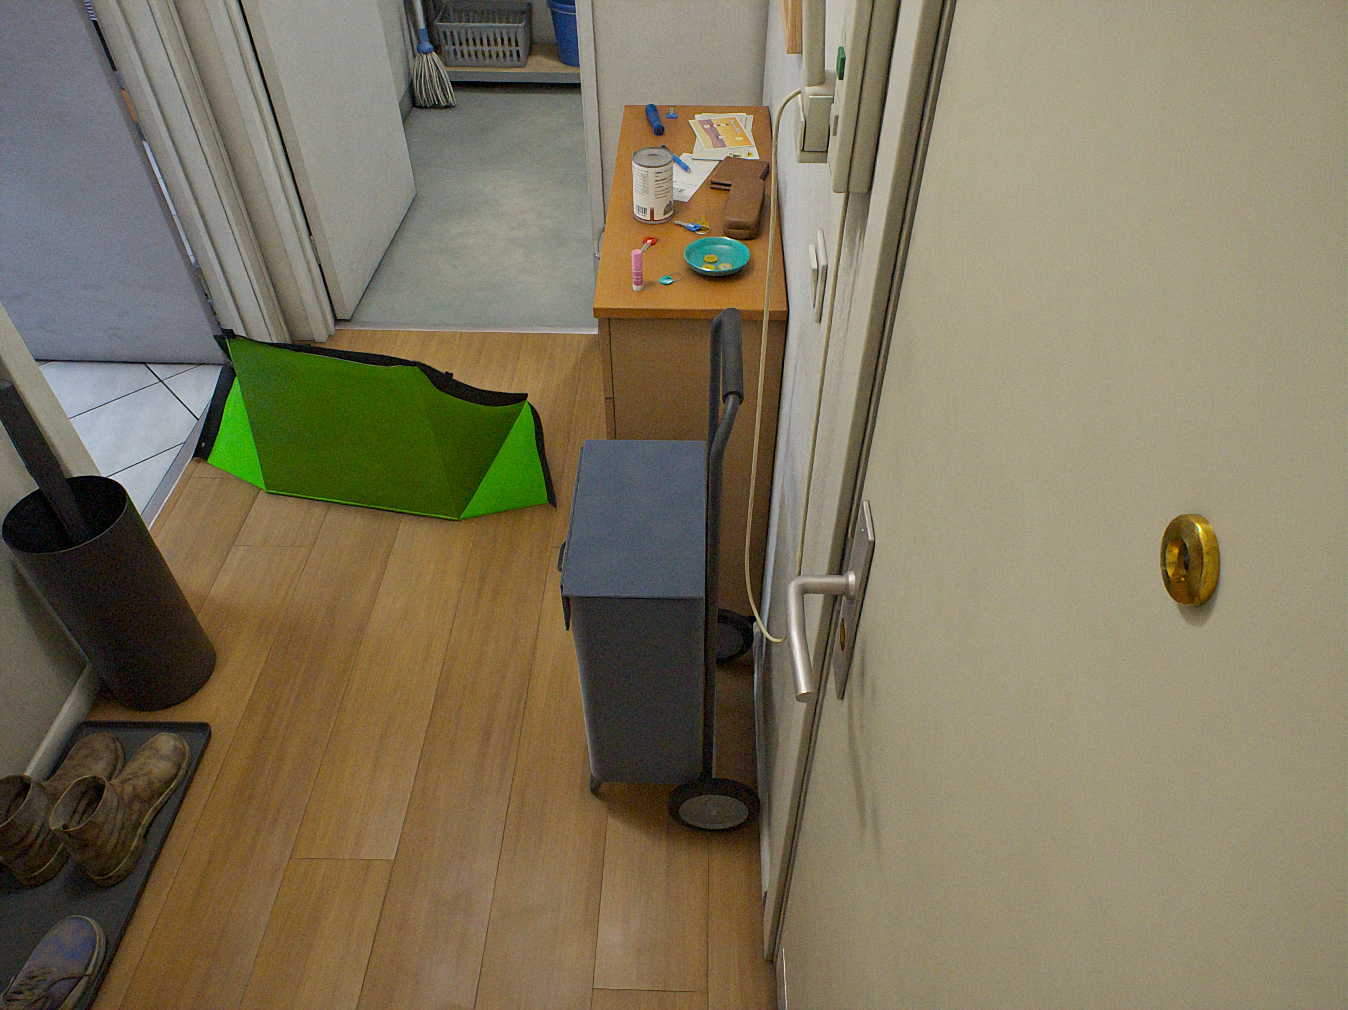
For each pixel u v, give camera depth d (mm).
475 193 3643
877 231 726
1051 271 416
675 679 1538
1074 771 382
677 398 1700
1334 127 236
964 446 543
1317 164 242
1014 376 461
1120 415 346
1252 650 264
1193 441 296
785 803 1339
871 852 800
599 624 1446
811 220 1281
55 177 2477
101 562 1743
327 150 2825
